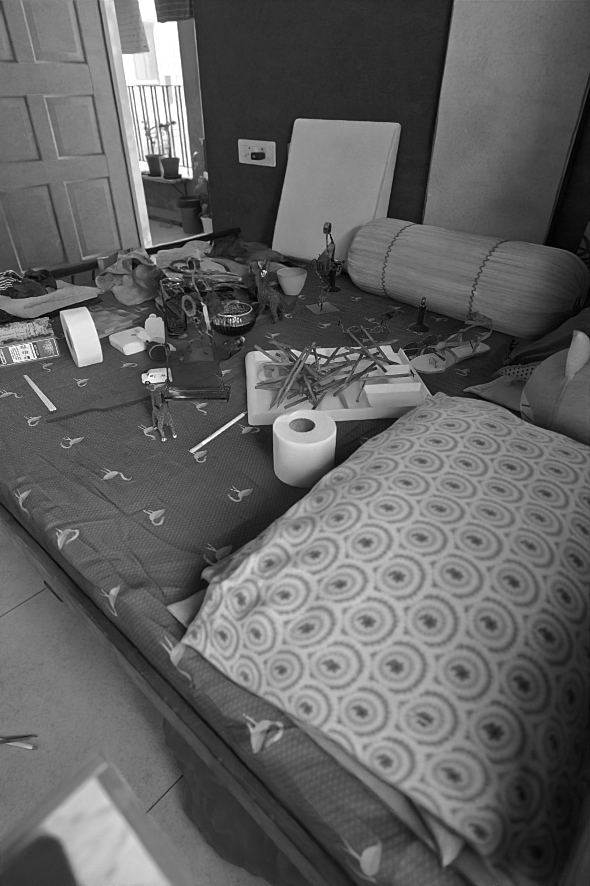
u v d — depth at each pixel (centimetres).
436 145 157.5
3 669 109.6
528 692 45.0
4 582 128.8
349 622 50.5
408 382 118.6
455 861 44.4
